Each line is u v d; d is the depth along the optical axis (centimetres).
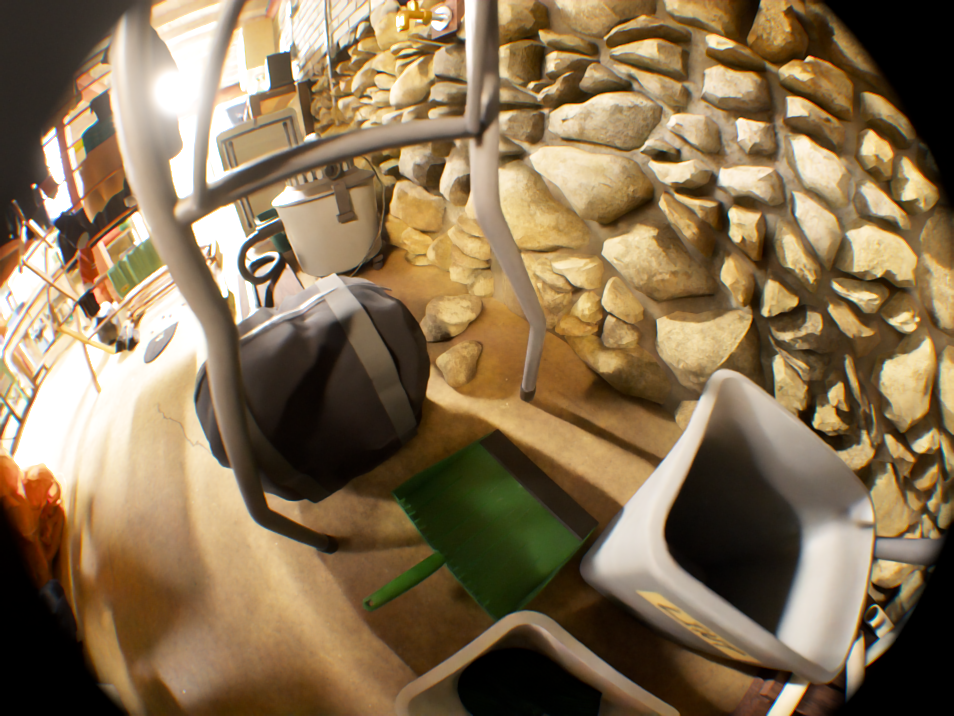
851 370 18.0
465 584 30.3
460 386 58.6
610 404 54.5
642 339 51.2
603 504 41.1
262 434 24.3
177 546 29.6
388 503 42.2
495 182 21.1
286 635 24.9
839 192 11.5
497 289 76.7
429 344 67.2
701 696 14.6
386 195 92.4
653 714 11.9
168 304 97.2
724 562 26.7
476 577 34.3
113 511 27.7
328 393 29.4
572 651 19.1
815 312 22.3
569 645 19.6
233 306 85.6
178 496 37.0
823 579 9.0
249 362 25.4
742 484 22.5
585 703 18.2
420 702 16.5
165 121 36.2
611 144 36.0
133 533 26.9
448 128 15.8
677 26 14.8
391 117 65.9
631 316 47.3
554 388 57.7
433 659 25.8
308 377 28.1
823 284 20.9
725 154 25.0
